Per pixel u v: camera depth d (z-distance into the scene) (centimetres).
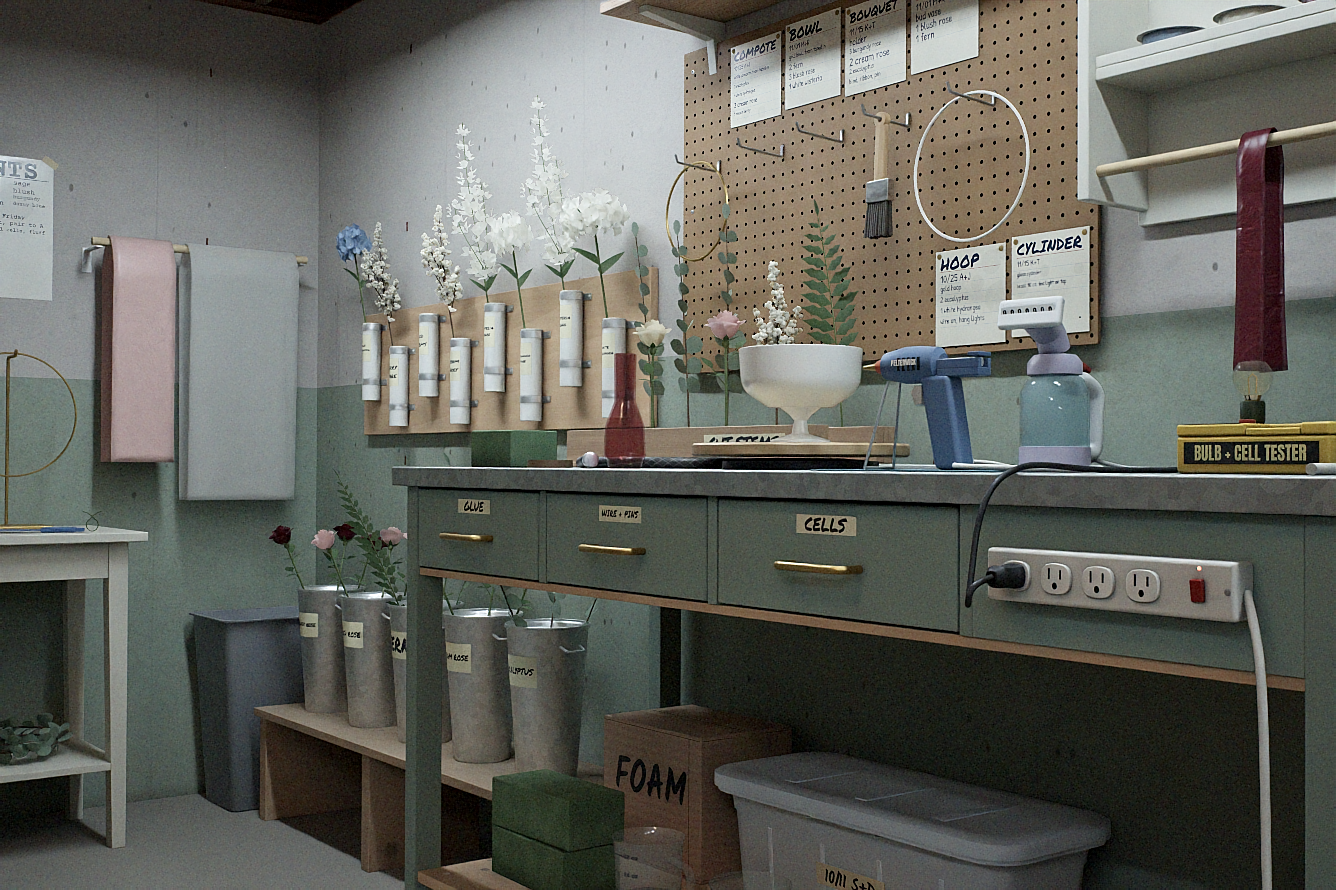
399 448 385.2
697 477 186.6
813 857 218.9
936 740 236.1
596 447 267.8
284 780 377.0
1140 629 137.2
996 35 225.1
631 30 305.1
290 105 422.5
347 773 387.5
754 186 269.7
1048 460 193.2
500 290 345.5
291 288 422.2
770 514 178.5
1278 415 190.3
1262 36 178.1
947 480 153.4
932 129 235.2
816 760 242.2
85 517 387.3
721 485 182.8
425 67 376.5
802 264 259.1
